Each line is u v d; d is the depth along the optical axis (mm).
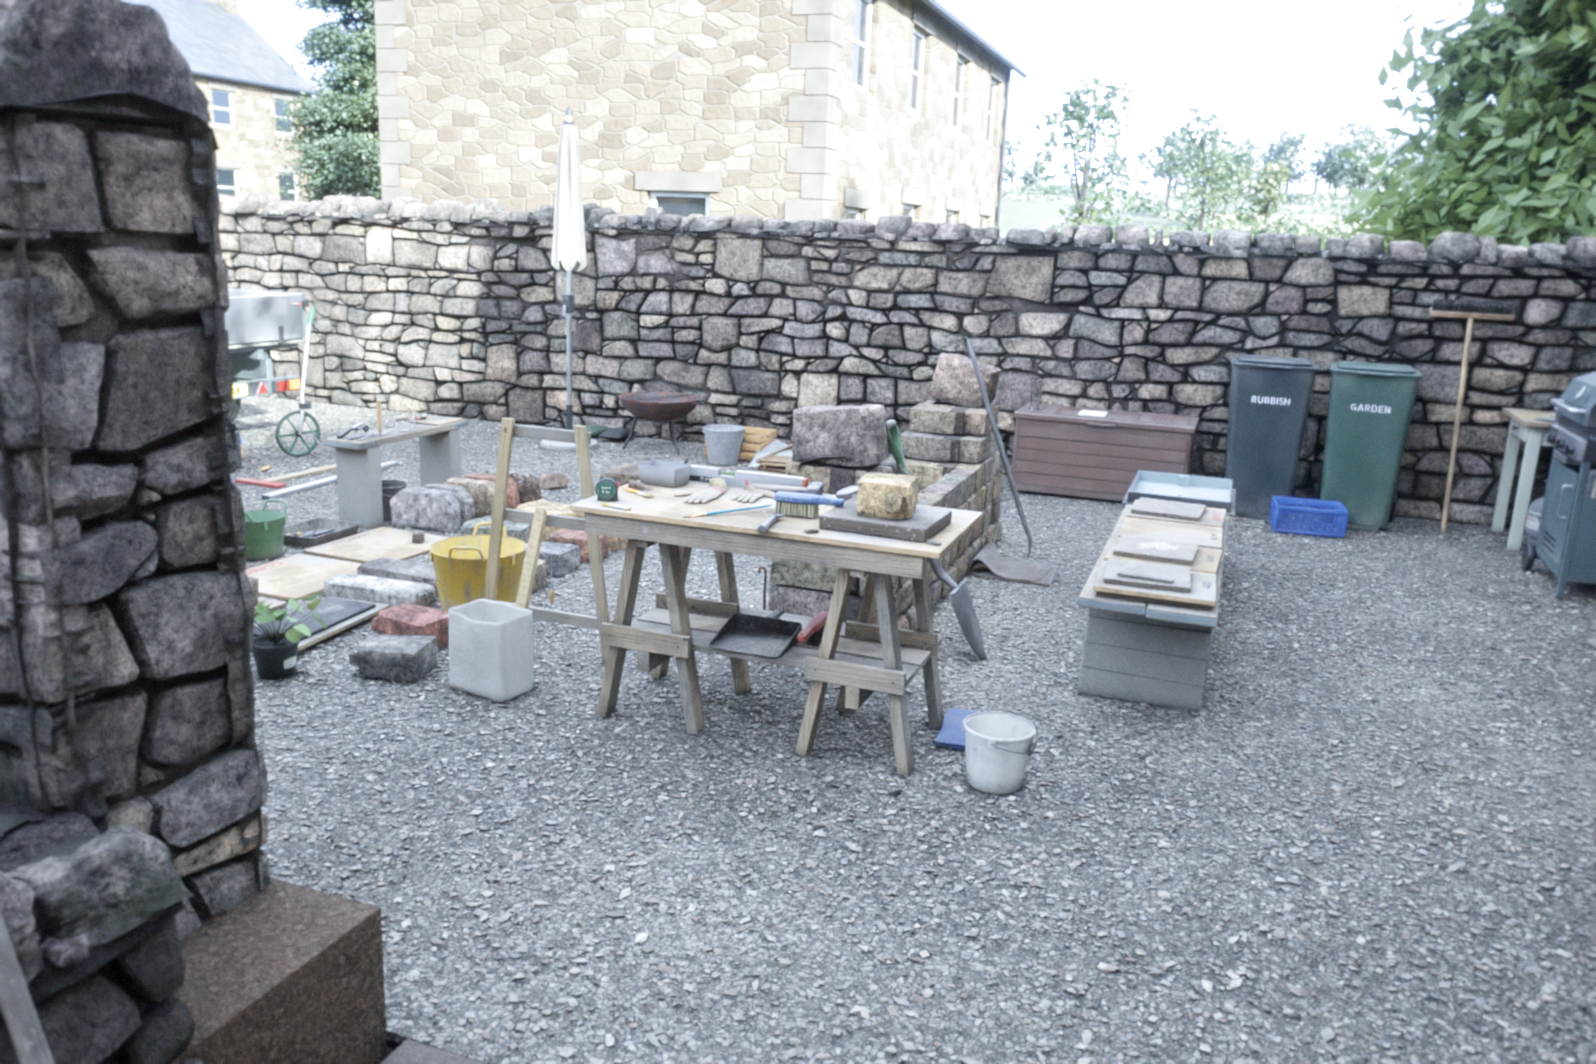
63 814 2004
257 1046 2108
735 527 3676
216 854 2318
